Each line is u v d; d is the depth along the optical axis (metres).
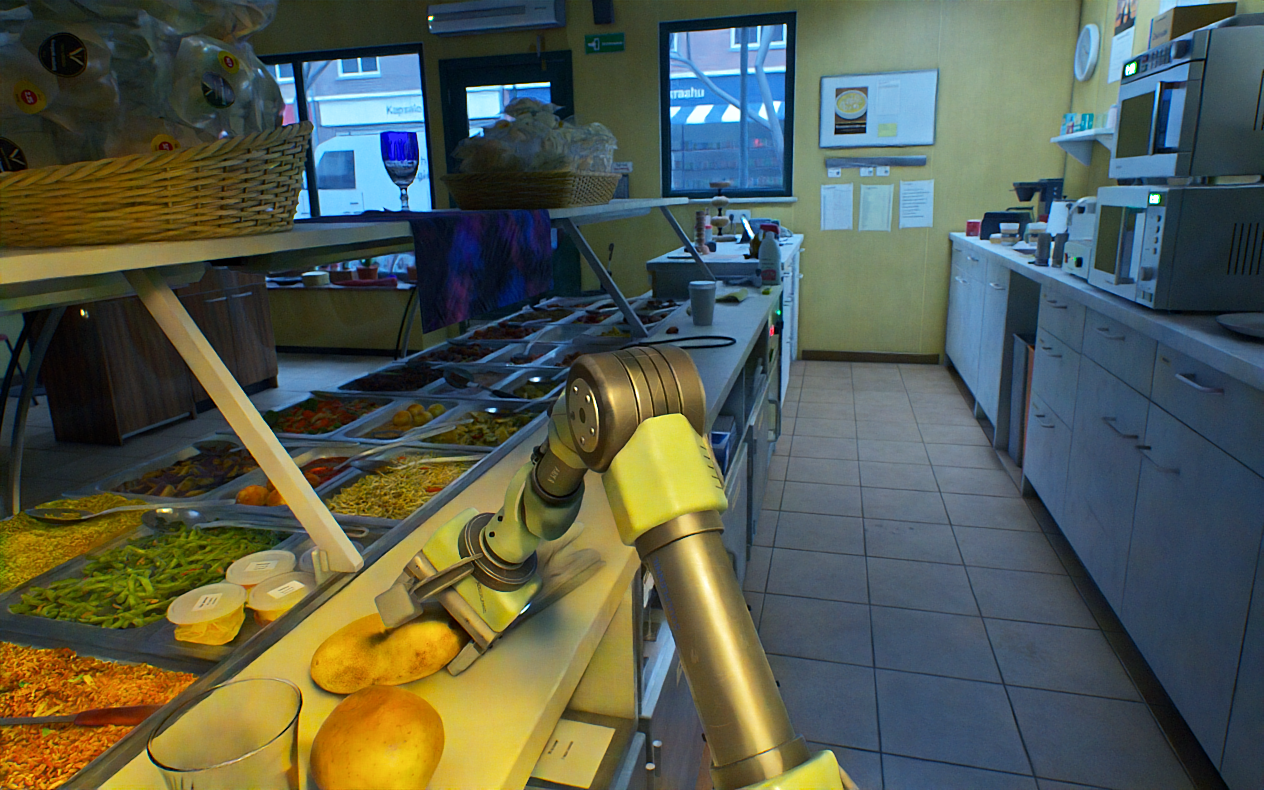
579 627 0.731
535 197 1.861
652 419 0.386
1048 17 4.605
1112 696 1.842
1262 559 1.345
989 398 3.696
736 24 5.090
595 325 2.824
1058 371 2.590
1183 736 1.705
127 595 0.944
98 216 0.741
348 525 1.166
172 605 0.884
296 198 0.955
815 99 5.047
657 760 1.065
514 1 5.230
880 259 5.171
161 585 0.967
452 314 1.323
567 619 0.745
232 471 1.418
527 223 1.633
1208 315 1.828
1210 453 1.541
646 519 0.369
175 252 0.771
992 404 3.623
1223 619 1.469
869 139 5.006
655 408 0.390
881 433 3.824
